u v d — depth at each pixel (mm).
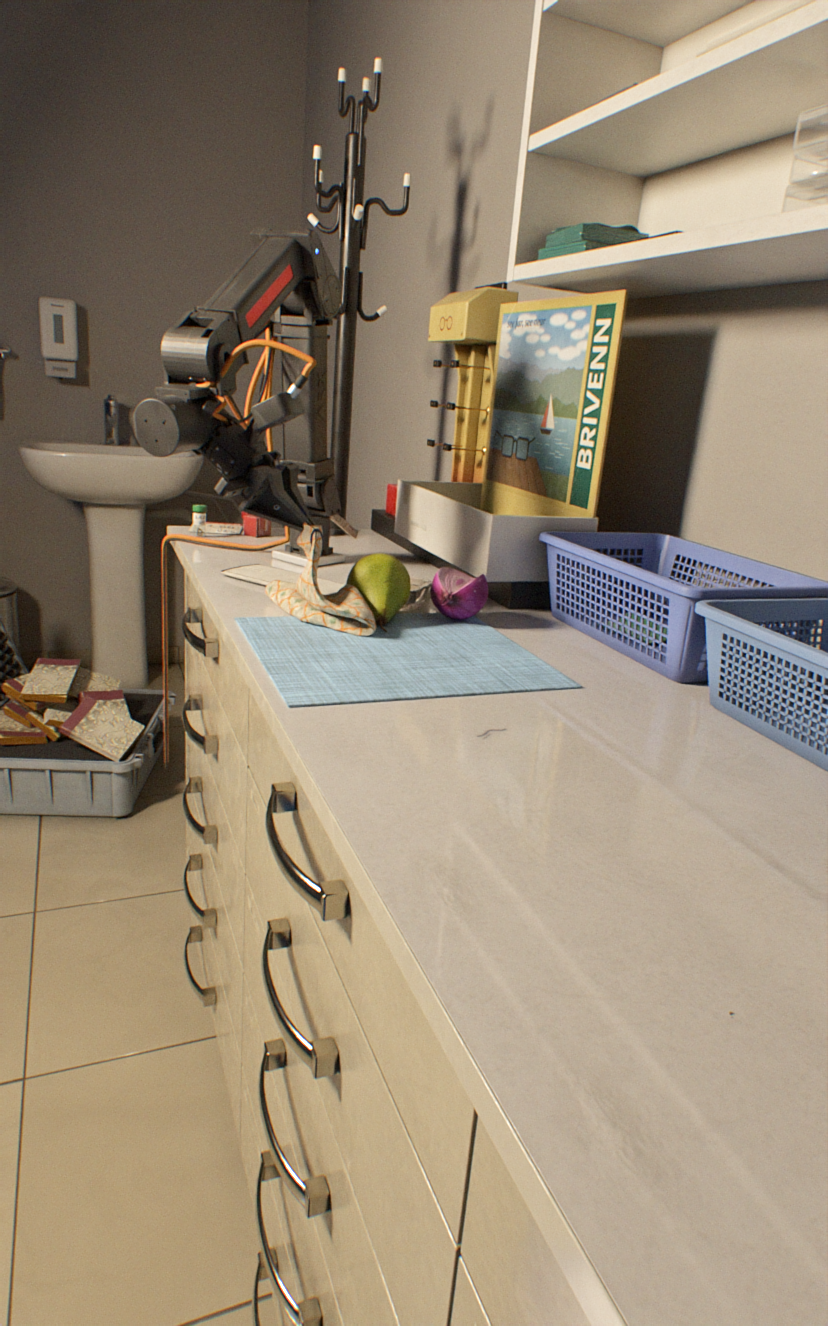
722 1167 314
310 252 1048
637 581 889
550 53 1078
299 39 2748
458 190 1752
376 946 547
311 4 2700
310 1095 737
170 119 2678
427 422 1956
